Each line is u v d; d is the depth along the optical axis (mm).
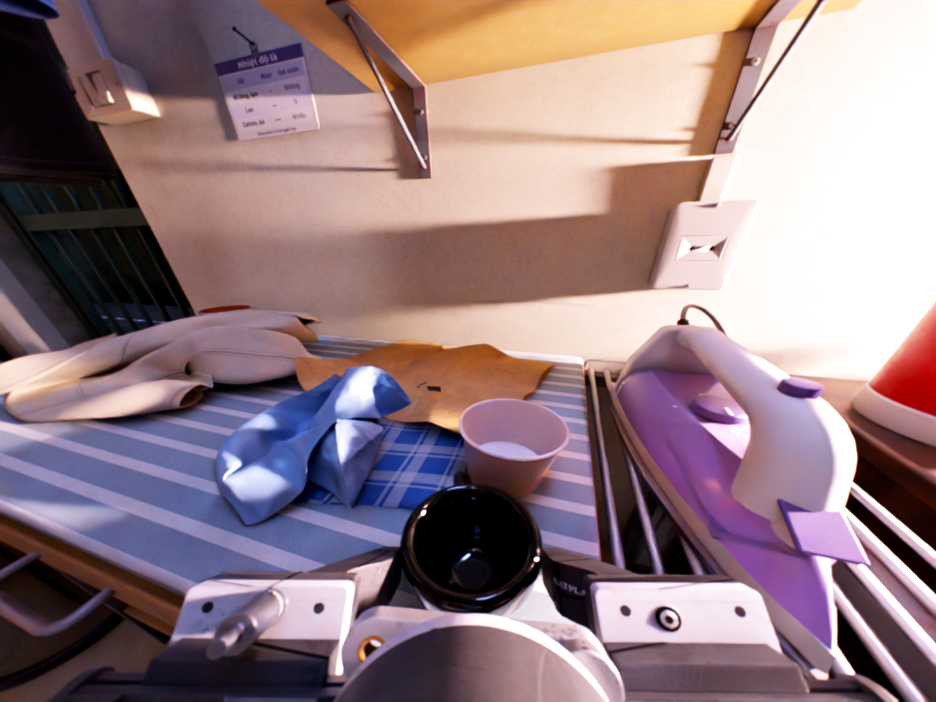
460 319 523
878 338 369
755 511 159
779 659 69
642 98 325
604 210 385
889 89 276
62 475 236
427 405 304
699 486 195
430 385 354
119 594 237
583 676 53
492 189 409
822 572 139
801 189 324
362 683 50
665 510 215
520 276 457
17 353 1150
